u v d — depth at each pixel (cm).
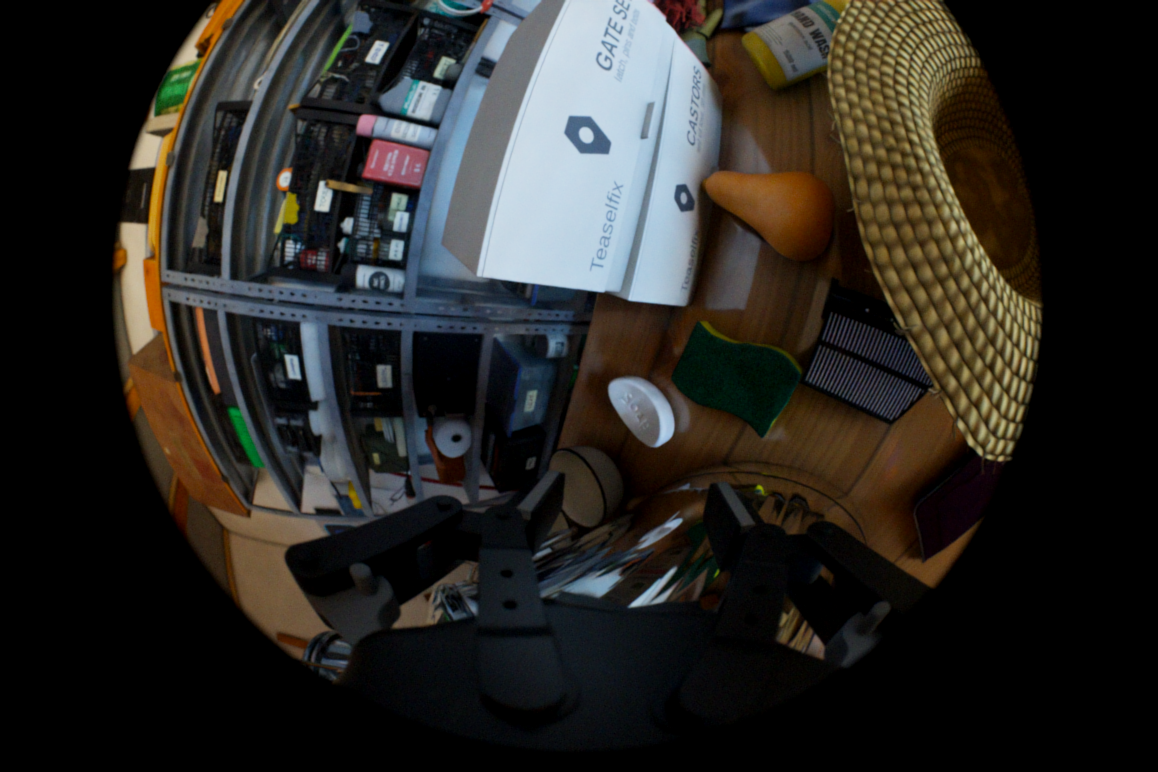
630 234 18.5
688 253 22.4
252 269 41.6
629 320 32.1
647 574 8.0
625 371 31.7
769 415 15.9
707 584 6.3
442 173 92.8
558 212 14.2
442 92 53.7
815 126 14.9
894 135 5.4
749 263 21.1
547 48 10.6
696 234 22.7
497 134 13.5
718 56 22.2
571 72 11.9
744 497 7.0
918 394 6.4
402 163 54.5
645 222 18.1
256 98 18.7
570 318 100.5
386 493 102.2
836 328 12.7
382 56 42.8
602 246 16.8
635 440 29.0
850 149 8.3
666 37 15.2
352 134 48.9
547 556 12.2
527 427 115.9
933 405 5.5
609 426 32.6
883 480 7.2
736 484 15.0
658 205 18.5
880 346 9.7
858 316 11.2
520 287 90.3
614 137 14.9
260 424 39.3
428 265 99.7
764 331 19.5
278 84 25.1
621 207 16.8
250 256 39.6
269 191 42.5
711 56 23.0
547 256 14.6
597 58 12.4
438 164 59.7
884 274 7.4
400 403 69.9
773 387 16.1
